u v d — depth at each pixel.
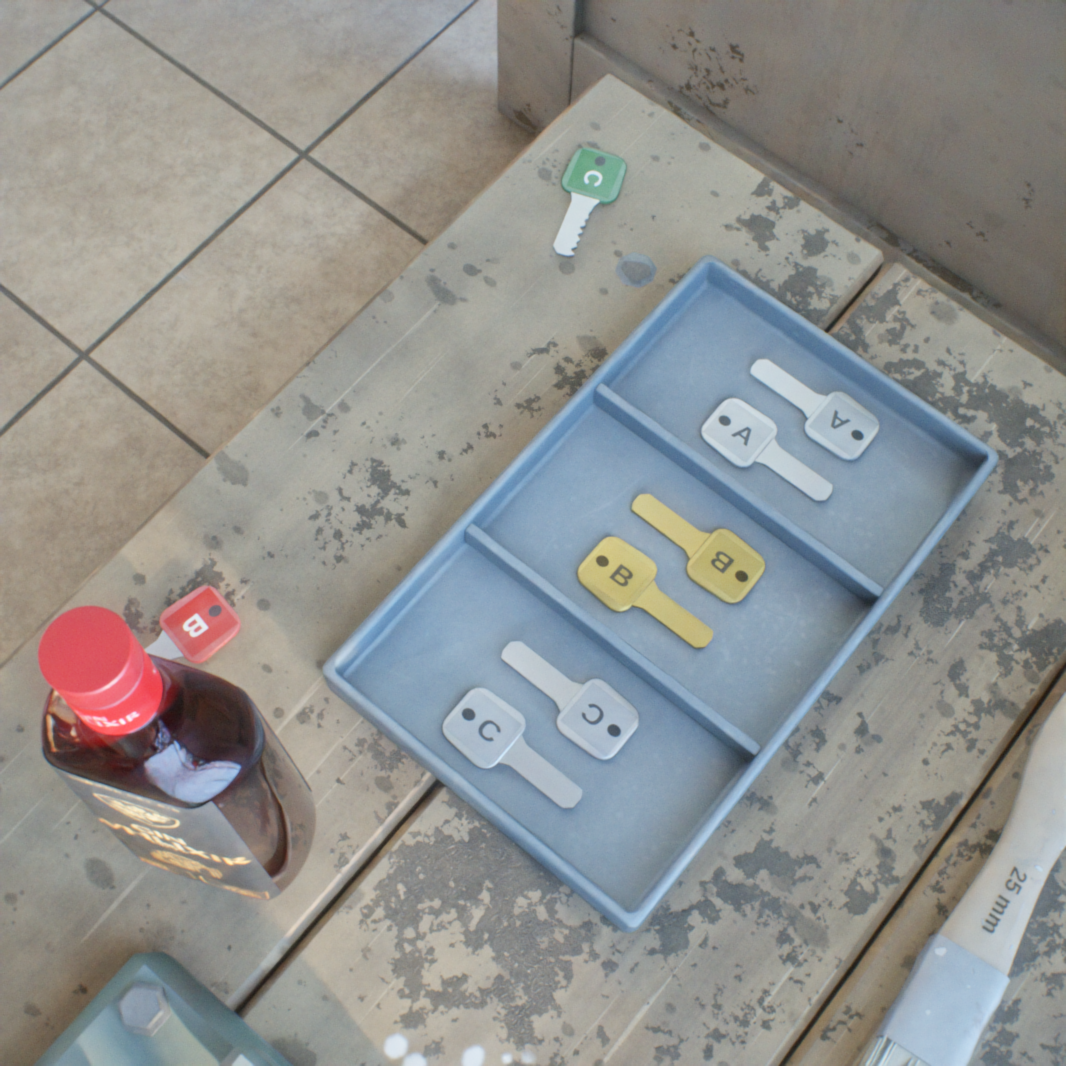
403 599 0.485
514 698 0.481
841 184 1.352
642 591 0.494
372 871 0.461
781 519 0.496
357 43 1.677
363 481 0.514
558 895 0.460
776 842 0.468
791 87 1.297
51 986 0.444
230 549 0.503
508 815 0.454
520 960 0.452
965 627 0.499
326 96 1.645
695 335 0.537
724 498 0.510
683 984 0.450
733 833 0.469
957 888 0.464
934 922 0.459
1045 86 1.100
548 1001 0.447
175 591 0.496
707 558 0.499
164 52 1.666
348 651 0.473
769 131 1.364
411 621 0.490
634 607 0.494
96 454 1.463
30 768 0.471
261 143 1.618
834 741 0.482
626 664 0.483
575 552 0.502
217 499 0.510
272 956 0.451
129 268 1.549
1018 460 0.525
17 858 0.459
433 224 1.581
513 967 0.451
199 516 0.507
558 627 0.491
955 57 1.140
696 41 1.337
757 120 1.364
